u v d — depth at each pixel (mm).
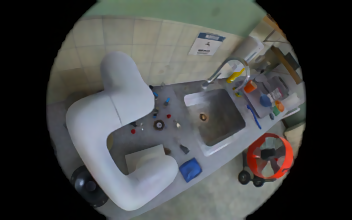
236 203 1424
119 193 198
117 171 218
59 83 411
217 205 1338
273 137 1559
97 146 181
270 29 649
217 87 962
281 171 1168
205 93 920
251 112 982
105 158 194
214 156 658
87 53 372
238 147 751
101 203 339
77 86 478
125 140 535
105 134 196
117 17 314
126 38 392
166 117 667
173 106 720
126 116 207
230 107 986
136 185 233
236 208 1387
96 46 366
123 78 213
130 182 235
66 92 474
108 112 185
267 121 1018
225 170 1614
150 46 467
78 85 477
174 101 741
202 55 651
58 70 360
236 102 960
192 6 90
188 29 460
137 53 472
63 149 415
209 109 1048
